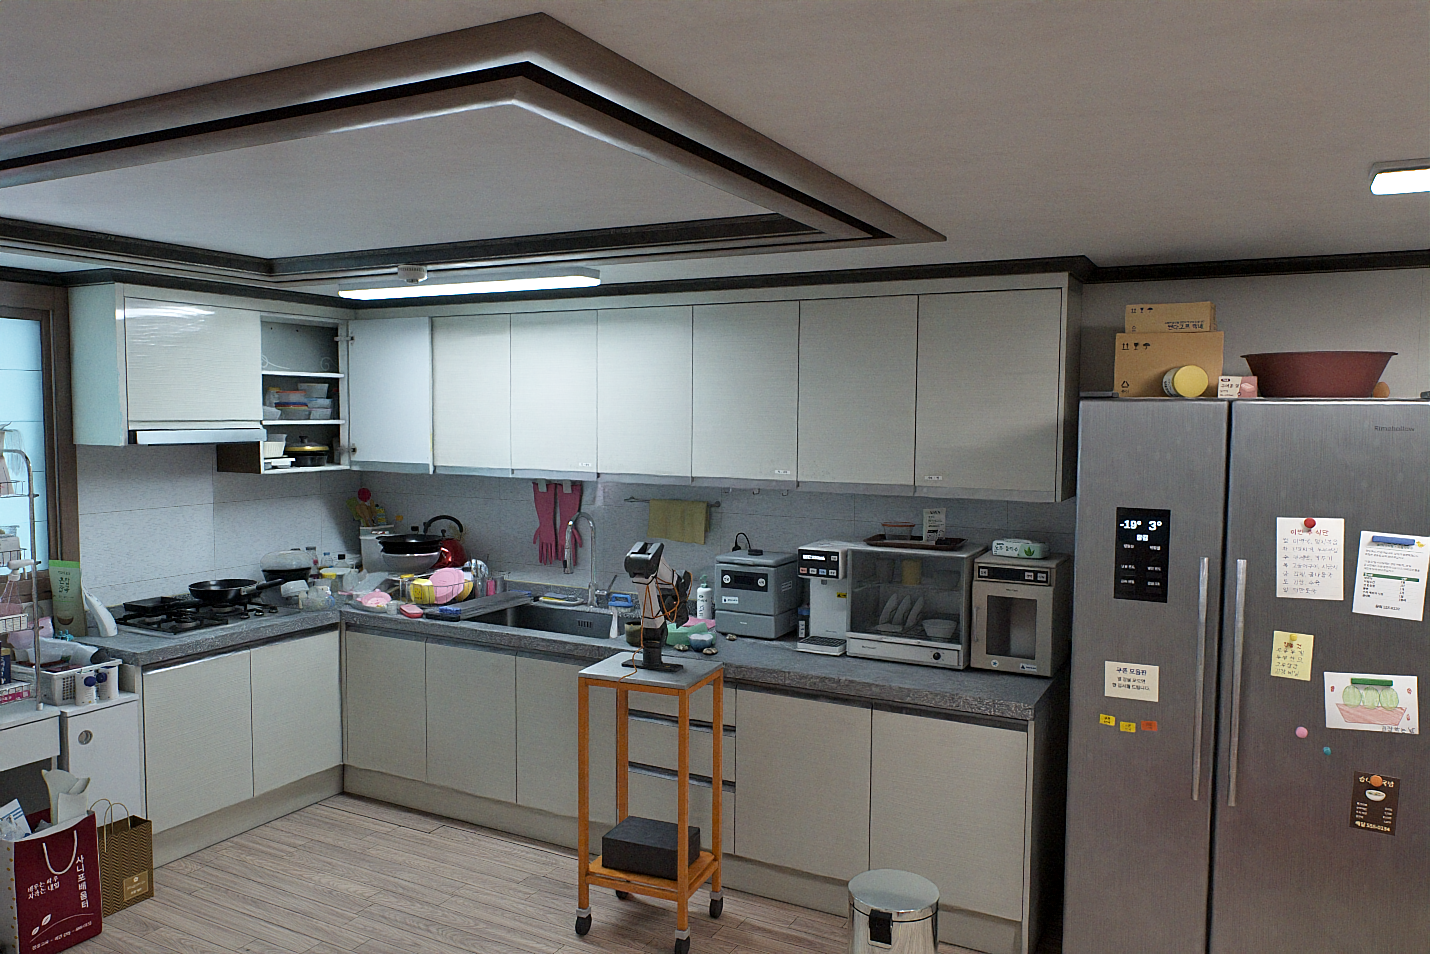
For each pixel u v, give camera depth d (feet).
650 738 12.501
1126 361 10.438
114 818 11.974
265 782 13.871
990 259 11.185
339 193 8.793
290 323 16.050
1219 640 9.424
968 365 11.606
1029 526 12.385
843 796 11.355
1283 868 9.054
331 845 13.436
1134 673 9.533
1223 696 9.206
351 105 5.569
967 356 11.605
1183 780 9.395
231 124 6.024
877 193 7.840
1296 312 10.982
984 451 11.575
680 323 13.314
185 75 5.168
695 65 4.957
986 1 4.157
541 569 15.865
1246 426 8.997
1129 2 4.155
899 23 4.400
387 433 15.644
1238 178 7.245
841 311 12.277
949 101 5.500
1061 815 12.077
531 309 14.419
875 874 9.665
